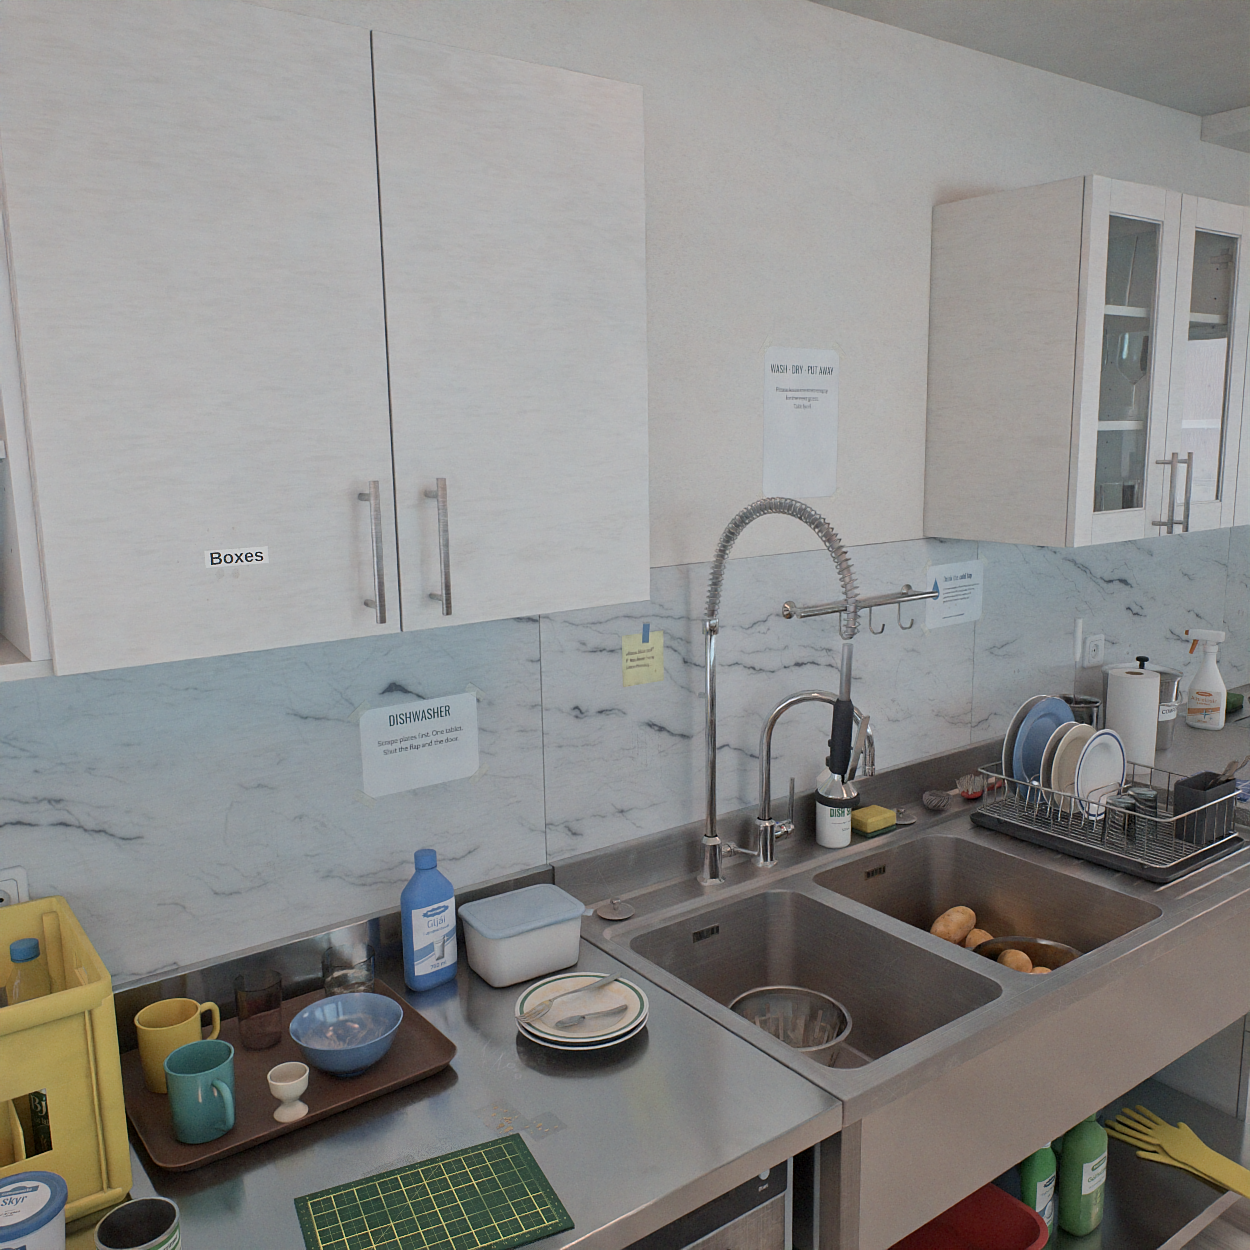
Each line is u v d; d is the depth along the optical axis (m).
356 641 1.721
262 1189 1.291
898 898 2.369
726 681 2.190
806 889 2.135
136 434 1.179
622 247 1.509
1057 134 2.597
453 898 1.759
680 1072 1.512
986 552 2.628
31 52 1.079
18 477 1.137
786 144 2.114
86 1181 1.246
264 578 1.279
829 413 2.272
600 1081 1.494
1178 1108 2.496
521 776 1.934
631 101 1.487
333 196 1.269
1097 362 2.168
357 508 1.335
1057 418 2.197
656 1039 1.594
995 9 2.158
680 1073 1.510
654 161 1.942
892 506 2.425
